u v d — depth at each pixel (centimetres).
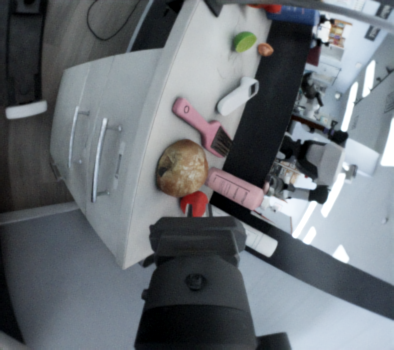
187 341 5.6
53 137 57.4
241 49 27.4
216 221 18.6
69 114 42.7
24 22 24.2
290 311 41.8
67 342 25.2
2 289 19.5
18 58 29.7
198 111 28.1
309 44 33.1
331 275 33.5
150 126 20.9
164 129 23.2
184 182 24.1
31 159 61.6
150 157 23.2
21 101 37.2
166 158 24.3
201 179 25.4
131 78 24.0
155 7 64.0
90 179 33.7
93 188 25.5
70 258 57.0
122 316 44.0
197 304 7.8
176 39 18.0
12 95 33.7
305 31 32.7
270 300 46.1
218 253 14.0
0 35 20.4
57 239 62.2
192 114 24.5
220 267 11.0
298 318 39.8
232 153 49.2
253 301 49.6
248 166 46.9
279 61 38.8
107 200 29.7
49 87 56.3
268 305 46.4
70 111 42.2
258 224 46.0
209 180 41.5
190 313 7.3
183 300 8.1
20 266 38.0
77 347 25.5
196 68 22.6
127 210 24.9
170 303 8.1
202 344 5.5
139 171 22.7
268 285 46.7
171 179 23.9
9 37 22.8
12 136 48.8
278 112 41.0
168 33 59.7
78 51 59.2
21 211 61.1
